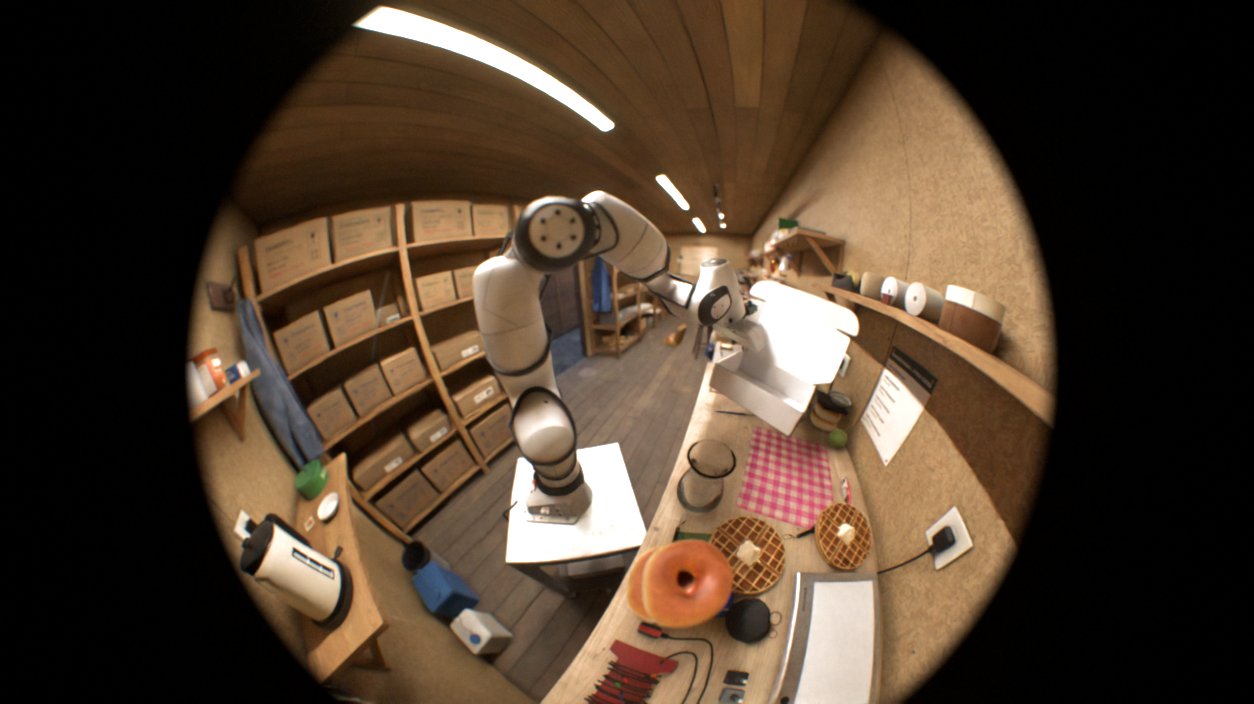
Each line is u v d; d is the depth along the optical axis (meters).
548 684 0.286
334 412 0.495
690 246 4.827
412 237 0.755
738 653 0.133
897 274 0.267
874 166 0.203
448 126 0.412
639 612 0.162
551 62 0.255
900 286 0.207
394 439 0.898
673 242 4.990
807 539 0.288
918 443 0.178
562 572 0.730
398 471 0.811
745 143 0.766
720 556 0.182
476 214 1.049
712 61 0.236
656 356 3.376
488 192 1.354
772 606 0.193
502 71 0.235
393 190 0.654
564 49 0.204
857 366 0.497
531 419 0.332
